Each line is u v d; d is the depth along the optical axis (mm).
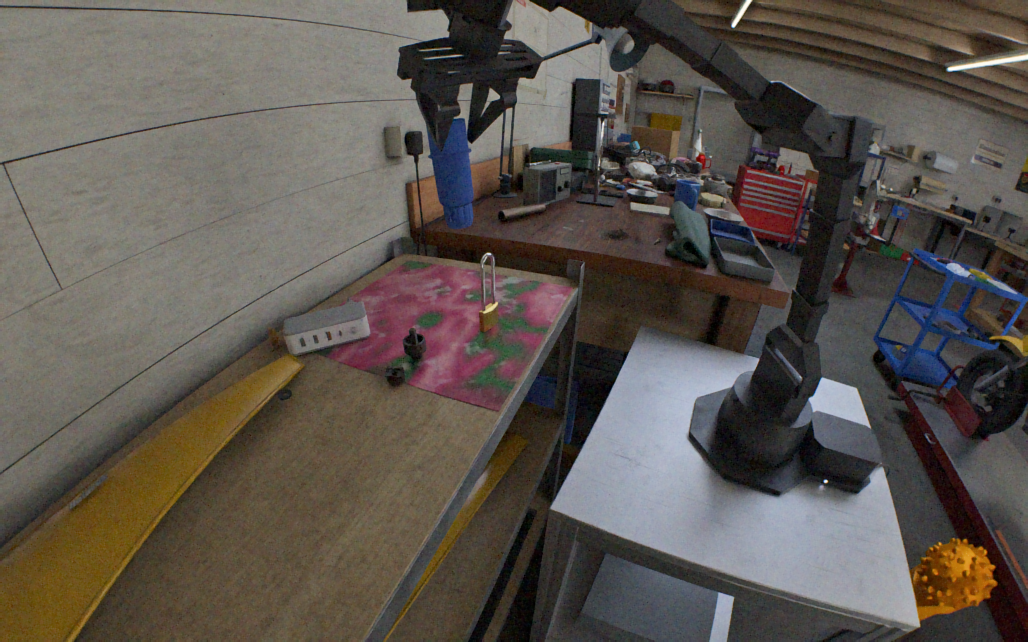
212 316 469
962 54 1951
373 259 805
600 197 1208
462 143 385
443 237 883
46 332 255
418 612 532
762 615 878
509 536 664
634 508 425
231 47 367
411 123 793
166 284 390
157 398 401
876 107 3668
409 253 866
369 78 629
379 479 353
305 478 345
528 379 512
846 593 301
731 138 4794
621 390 608
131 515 229
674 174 1563
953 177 3572
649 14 223
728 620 778
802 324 390
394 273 766
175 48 301
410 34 685
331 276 696
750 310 730
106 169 281
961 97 2738
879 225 4014
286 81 470
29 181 210
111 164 284
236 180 452
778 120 254
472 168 1079
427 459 378
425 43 278
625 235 884
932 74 2498
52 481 267
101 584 179
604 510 424
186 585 231
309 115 536
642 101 4992
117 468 257
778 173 3399
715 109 4666
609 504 431
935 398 1397
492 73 313
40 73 187
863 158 247
